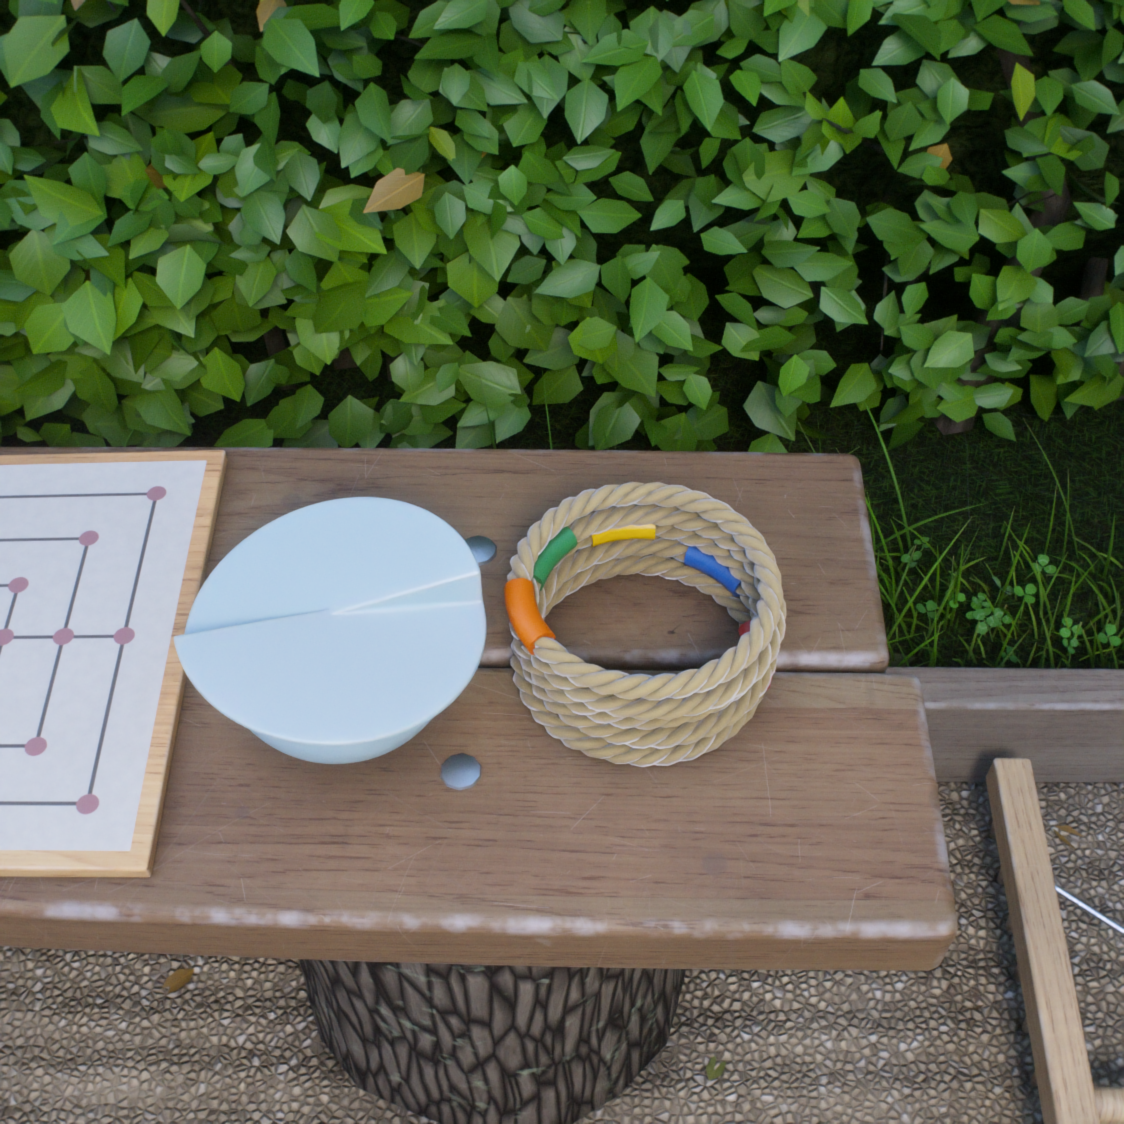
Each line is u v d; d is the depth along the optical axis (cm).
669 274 109.6
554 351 127.7
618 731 67.9
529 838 67.1
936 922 64.0
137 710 70.8
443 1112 98.8
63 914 65.3
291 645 64.5
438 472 82.3
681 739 67.8
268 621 65.3
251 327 123.8
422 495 81.2
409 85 97.7
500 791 68.8
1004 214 113.6
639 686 64.5
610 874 65.9
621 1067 98.1
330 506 70.2
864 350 152.3
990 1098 100.7
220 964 108.6
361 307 121.4
